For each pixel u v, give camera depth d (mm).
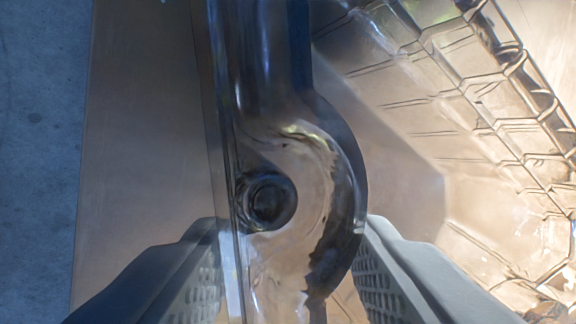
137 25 129
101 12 123
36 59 810
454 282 56
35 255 868
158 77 135
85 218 131
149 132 136
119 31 127
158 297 53
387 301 62
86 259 133
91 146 128
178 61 137
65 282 907
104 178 132
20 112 812
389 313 62
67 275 907
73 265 132
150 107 135
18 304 868
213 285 78
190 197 147
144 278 59
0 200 820
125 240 138
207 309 71
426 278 57
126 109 131
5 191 821
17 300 865
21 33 791
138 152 136
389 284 62
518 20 225
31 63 807
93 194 131
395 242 74
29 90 813
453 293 52
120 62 128
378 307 70
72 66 843
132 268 63
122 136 132
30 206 848
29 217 850
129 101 131
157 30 132
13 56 791
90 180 130
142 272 61
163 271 61
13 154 818
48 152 848
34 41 803
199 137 145
